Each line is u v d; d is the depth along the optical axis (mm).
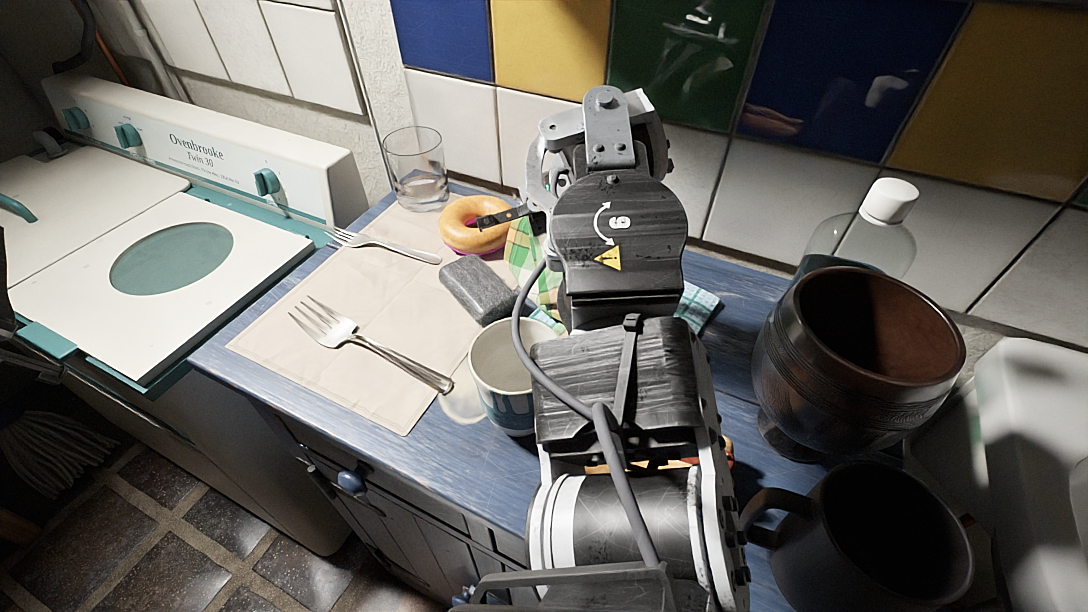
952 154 463
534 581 148
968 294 541
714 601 176
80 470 1277
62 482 1259
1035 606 380
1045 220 464
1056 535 396
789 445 437
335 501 807
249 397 508
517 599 662
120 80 1010
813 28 448
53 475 1244
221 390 695
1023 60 399
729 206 602
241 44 804
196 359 527
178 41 872
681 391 199
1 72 1245
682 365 203
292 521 953
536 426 228
